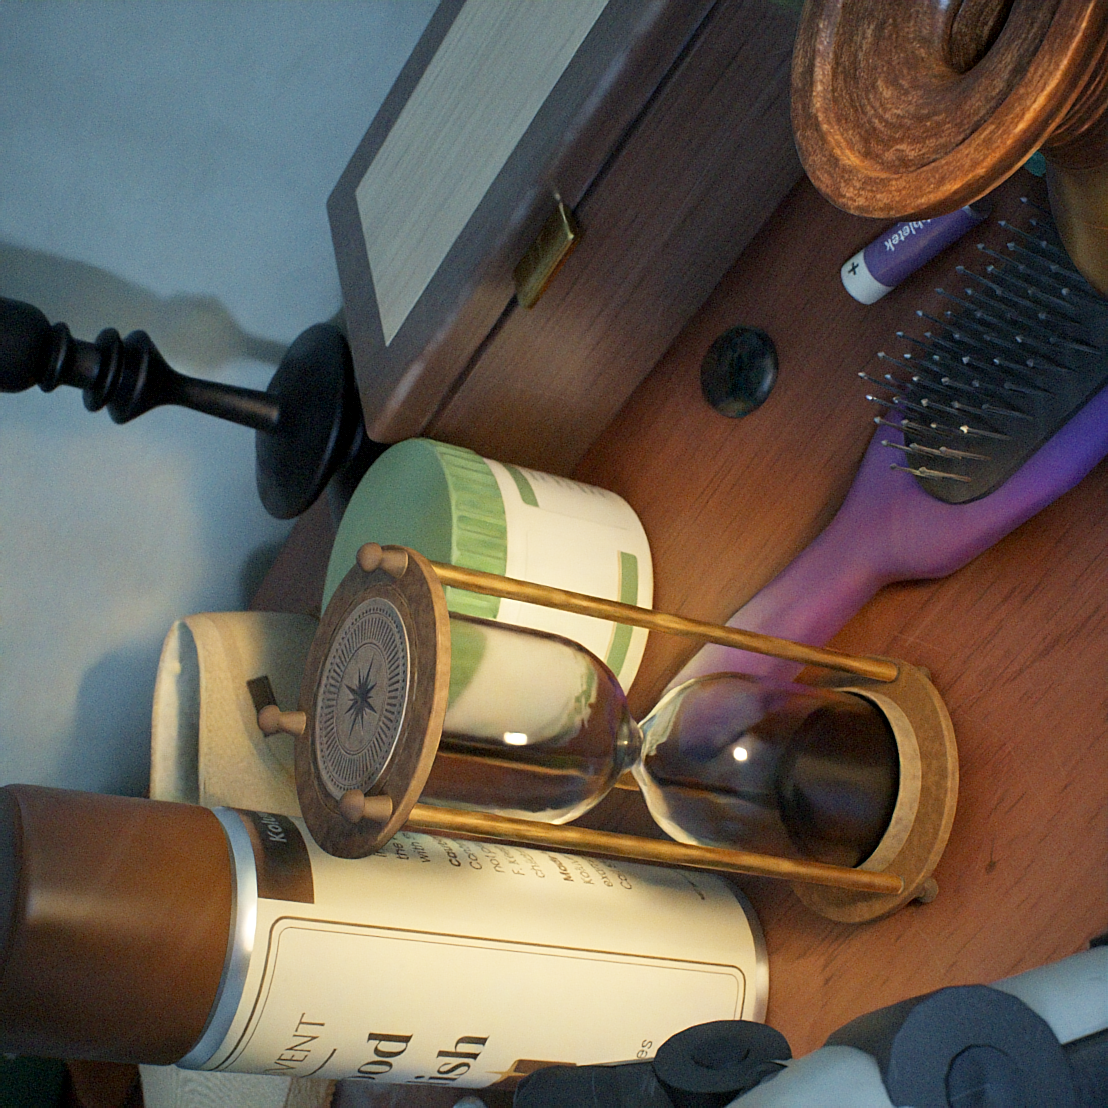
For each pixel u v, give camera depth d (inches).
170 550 36.25
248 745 29.79
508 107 23.17
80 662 37.74
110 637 37.47
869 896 18.96
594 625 23.73
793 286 23.05
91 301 31.85
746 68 21.48
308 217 31.77
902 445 19.60
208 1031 17.75
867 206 12.24
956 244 20.57
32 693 38.01
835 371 21.98
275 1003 17.80
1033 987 8.69
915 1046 8.21
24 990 16.67
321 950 17.98
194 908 17.42
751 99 21.84
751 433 23.19
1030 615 18.49
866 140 12.59
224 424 34.42
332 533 33.77
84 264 31.31
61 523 35.09
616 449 25.88
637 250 23.29
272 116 30.26
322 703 17.29
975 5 12.64
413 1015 18.55
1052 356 17.70
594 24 21.69
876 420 18.76
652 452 25.07
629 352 24.63
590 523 24.17
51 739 39.09
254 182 31.03
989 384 18.38
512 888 19.50
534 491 24.01
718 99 21.74
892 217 12.03
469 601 22.75
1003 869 18.12
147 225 31.09
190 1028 17.56
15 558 35.40
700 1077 10.46
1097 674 17.59
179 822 17.99
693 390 24.51
